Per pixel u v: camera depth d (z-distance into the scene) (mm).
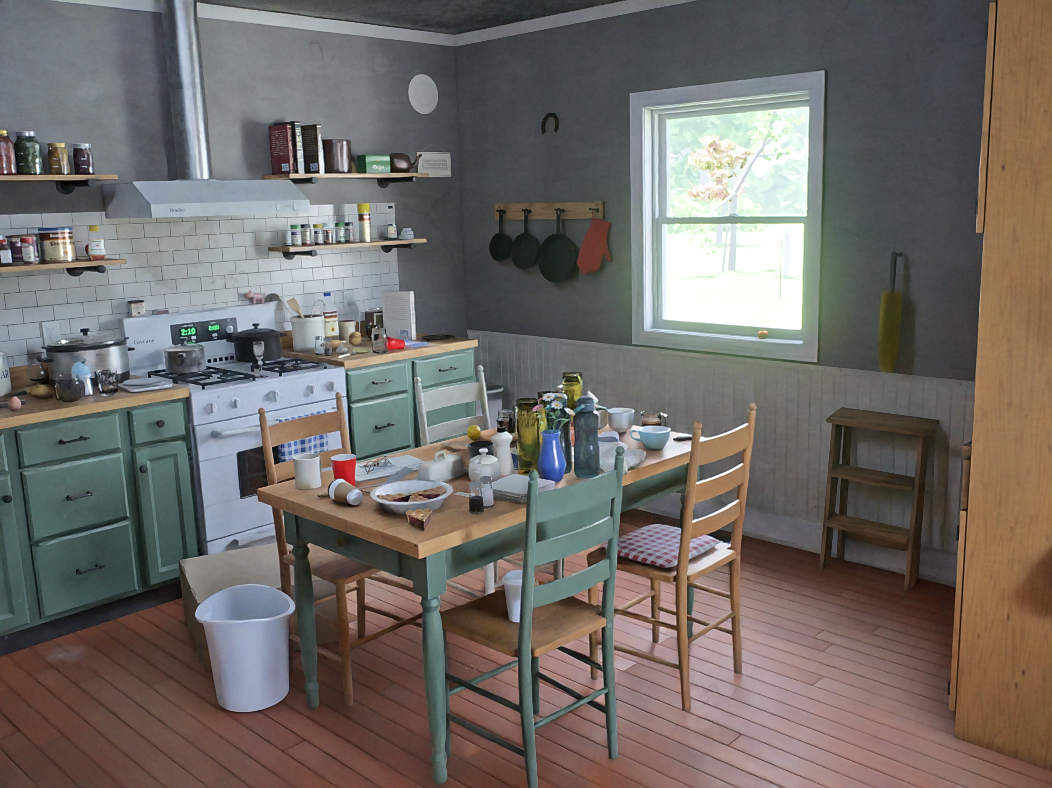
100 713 3283
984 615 2856
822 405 4414
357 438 4714
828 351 4351
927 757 2885
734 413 4746
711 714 3160
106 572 3907
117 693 3416
